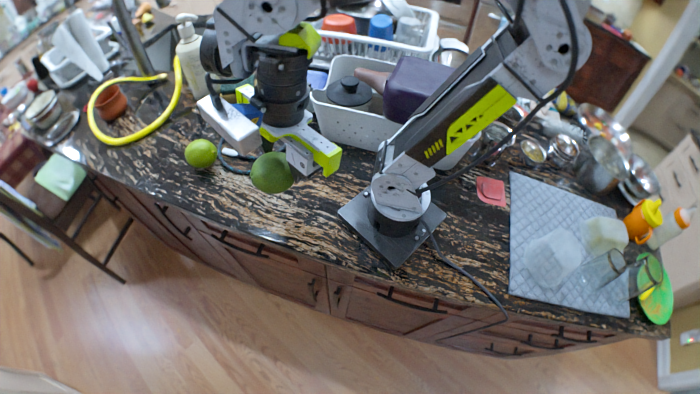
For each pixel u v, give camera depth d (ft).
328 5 0.634
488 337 2.300
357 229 1.546
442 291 1.394
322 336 3.923
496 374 3.456
